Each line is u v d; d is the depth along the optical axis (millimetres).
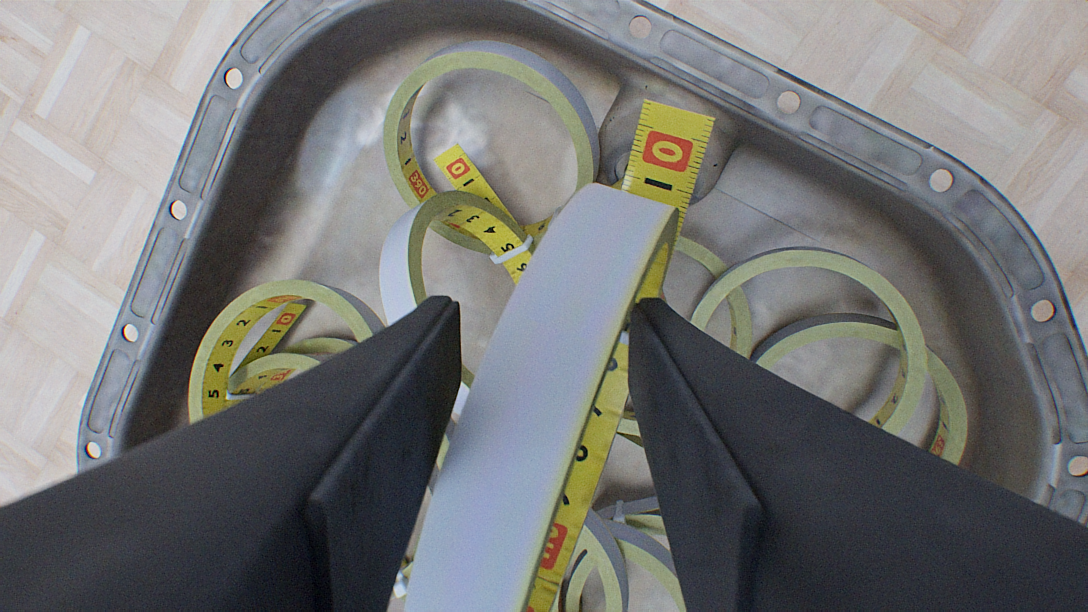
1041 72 270
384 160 302
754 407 55
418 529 315
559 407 76
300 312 299
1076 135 270
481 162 297
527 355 79
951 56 273
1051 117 271
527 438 76
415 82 250
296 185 300
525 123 294
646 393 82
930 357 252
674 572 257
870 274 240
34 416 335
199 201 255
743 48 282
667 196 134
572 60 278
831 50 278
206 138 251
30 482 338
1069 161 272
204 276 277
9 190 326
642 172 134
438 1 246
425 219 228
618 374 147
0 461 339
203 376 263
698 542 53
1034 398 226
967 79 273
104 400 274
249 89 246
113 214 321
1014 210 216
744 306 272
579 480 146
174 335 278
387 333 78
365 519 50
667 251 120
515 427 77
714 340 76
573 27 228
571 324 80
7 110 323
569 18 227
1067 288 276
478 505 76
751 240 287
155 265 262
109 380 272
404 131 271
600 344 79
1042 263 216
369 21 253
